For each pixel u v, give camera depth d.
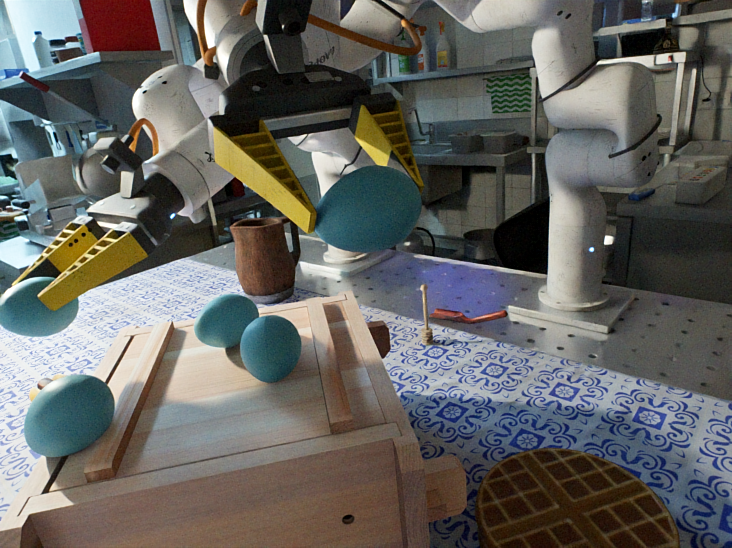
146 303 1.182
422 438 0.640
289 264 1.101
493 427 0.646
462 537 0.496
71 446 0.385
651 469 0.554
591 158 0.802
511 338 0.860
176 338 0.594
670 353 0.768
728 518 0.487
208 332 0.519
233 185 2.328
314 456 0.380
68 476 0.383
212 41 0.425
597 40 2.735
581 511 0.469
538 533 0.448
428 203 3.829
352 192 0.321
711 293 1.502
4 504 0.601
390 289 1.119
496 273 1.147
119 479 0.374
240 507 0.383
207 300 1.162
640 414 0.642
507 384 0.732
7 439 0.725
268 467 0.376
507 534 0.454
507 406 0.684
